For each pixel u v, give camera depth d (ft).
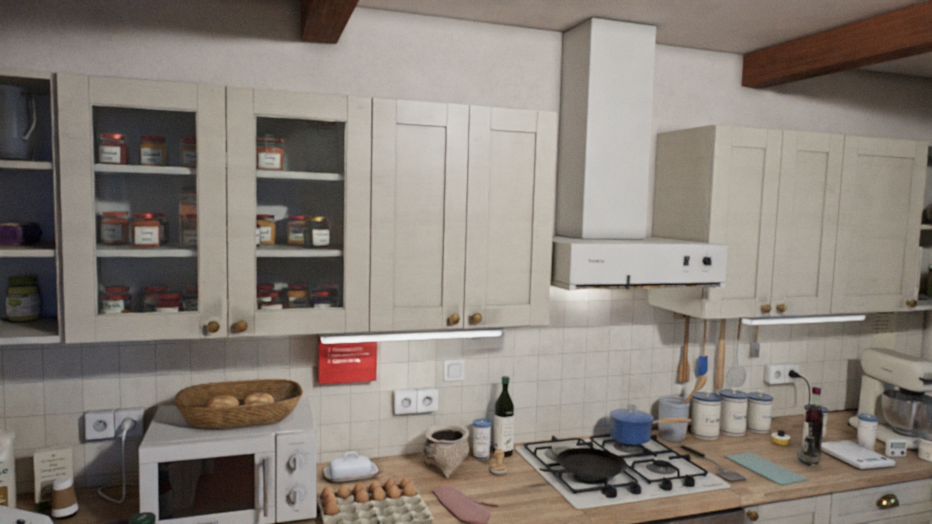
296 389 6.542
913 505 7.789
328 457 7.407
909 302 8.522
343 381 7.224
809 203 7.893
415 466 7.353
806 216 7.898
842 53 7.218
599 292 8.344
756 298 7.741
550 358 8.208
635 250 6.705
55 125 5.303
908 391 8.430
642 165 7.535
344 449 7.459
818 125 9.241
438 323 6.475
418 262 6.372
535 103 7.807
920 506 7.831
